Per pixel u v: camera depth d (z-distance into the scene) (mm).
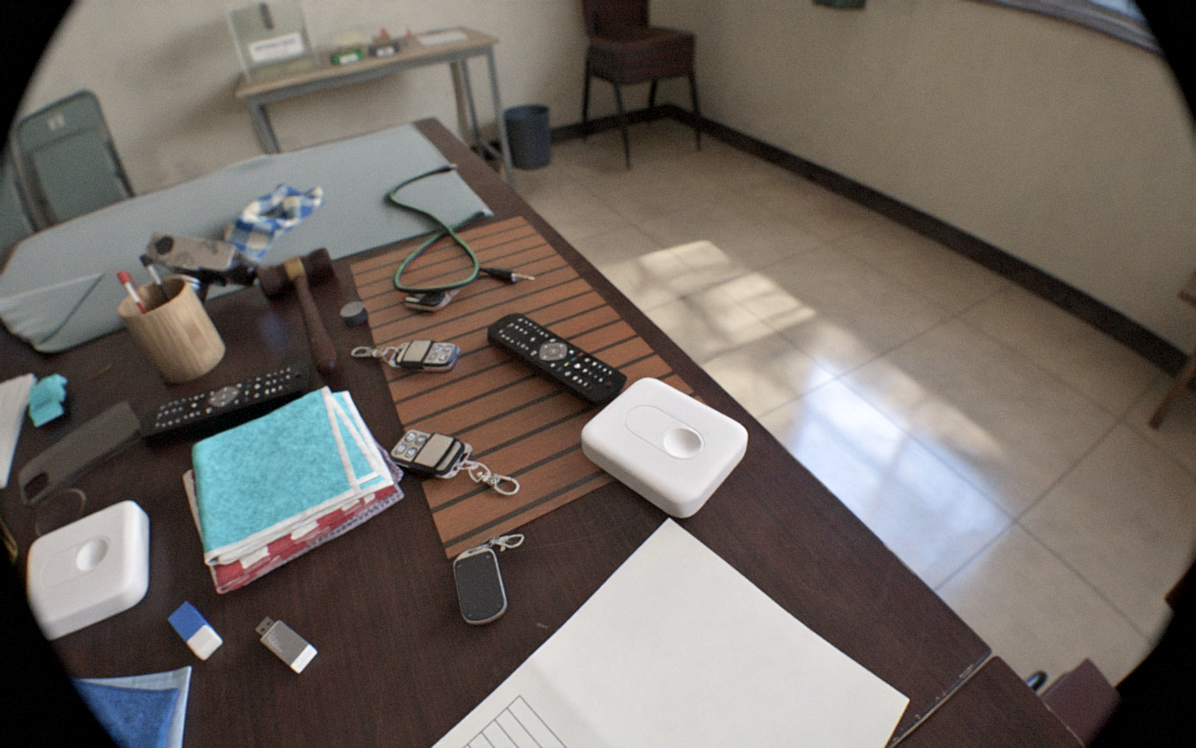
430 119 1365
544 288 722
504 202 943
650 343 624
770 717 327
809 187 2677
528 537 440
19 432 554
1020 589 1079
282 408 532
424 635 381
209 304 745
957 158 2006
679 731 324
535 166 3024
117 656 359
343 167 1134
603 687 348
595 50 2820
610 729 327
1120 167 1495
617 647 368
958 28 1806
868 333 1780
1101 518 1182
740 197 2622
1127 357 1609
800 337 1783
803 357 1706
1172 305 1469
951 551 1168
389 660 367
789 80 2618
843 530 428
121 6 1952
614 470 474
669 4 3194
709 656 360
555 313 677
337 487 455
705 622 378
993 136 1847
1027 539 1168
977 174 1956
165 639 374
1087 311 1739
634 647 368
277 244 873
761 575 404
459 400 566
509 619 388
